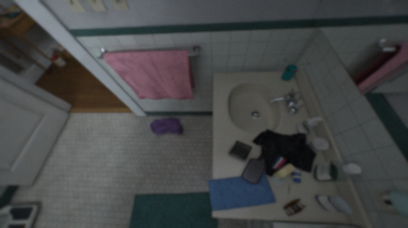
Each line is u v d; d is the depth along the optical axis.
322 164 0.697
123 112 1.992
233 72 1.129
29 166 1.563
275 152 0.776
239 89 1.119
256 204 0.683
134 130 1.848
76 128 1.915
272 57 1.040
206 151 1.656
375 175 0.553
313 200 0.683
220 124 0.912
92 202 1.466
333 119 0.750
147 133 1.815
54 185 1.571
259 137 0.851
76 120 1.979
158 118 1.915
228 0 0.740
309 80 0.941
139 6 0.779
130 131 1.844
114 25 0.877
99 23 0.869
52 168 1.666
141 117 1.939
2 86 1.383
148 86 1.200
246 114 1.096
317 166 0.726
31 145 1.586
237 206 0.684
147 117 1.933
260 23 0.826
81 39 0.961
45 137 1.721
